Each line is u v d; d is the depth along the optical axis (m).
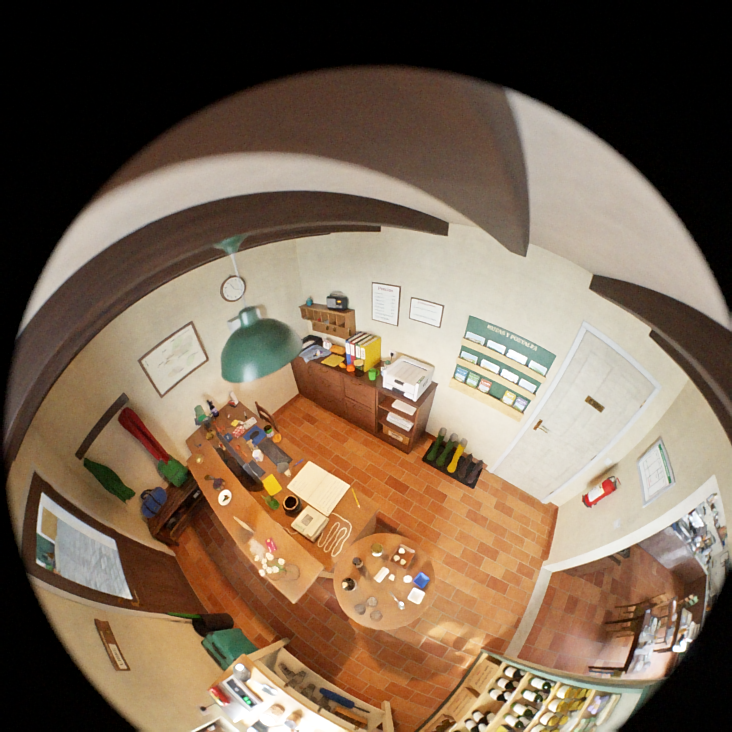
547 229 0.346
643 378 0.709
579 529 1.455
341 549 1.329
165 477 1.621
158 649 0.407
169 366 1.367
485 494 2.369
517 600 1.561
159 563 1.263
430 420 2.644
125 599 0.480
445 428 2.491
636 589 1.029
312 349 2.606
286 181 0.222
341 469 2.575
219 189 0.137
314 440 2.830
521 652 1.156
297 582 0.928
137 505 1.395
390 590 1.041
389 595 1.023
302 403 3.269
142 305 0.815
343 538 1.377
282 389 2.954
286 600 1.628
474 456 2.572
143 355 1.052
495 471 2.500
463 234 1.014
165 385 1.408
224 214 0.225
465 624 1.487
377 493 2.395
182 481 1.784
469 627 1.460
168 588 1.101
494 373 1.649
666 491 0.478
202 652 0.761
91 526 0.544
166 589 1.061
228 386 2.148
